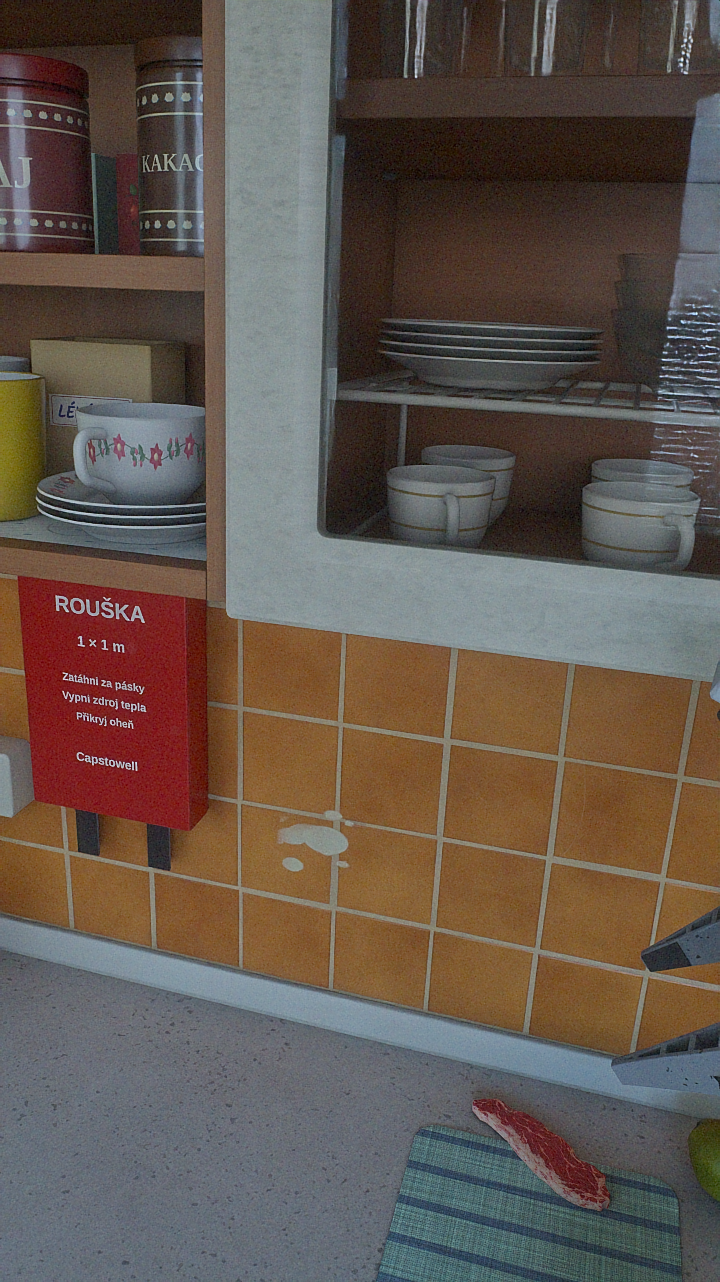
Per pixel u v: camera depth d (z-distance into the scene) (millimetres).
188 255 598
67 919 1071
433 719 869
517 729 849
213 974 1024
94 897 1049
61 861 1047
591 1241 770
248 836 966
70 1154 831
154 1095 897
